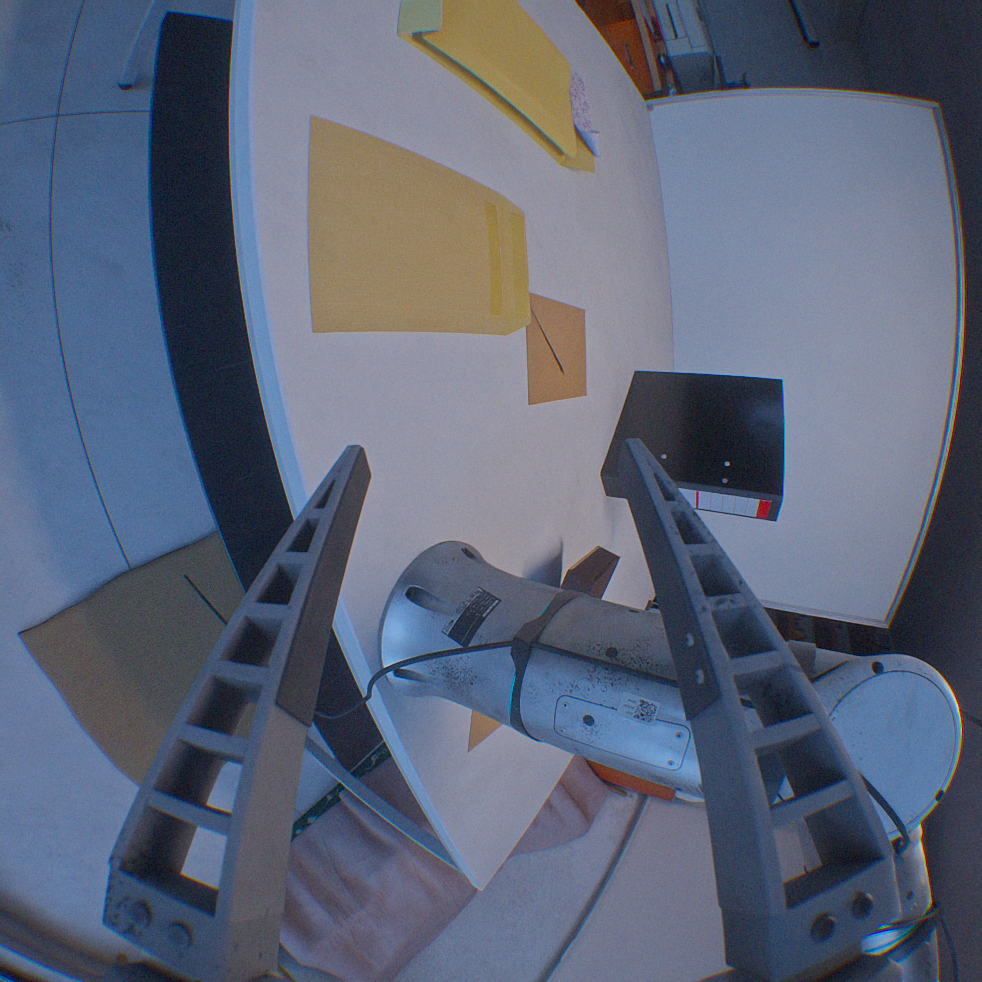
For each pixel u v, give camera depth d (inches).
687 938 29.38
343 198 8.70
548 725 9.79
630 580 41.43
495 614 11.58
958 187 31.04
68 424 19.55
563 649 9.76
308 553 3.25
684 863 40.69
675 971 25.20
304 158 7.51
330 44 6.57
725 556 3.08
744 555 51.76
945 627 46.60
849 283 31.31
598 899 38.14
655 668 8.86
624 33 36.82
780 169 30.15
